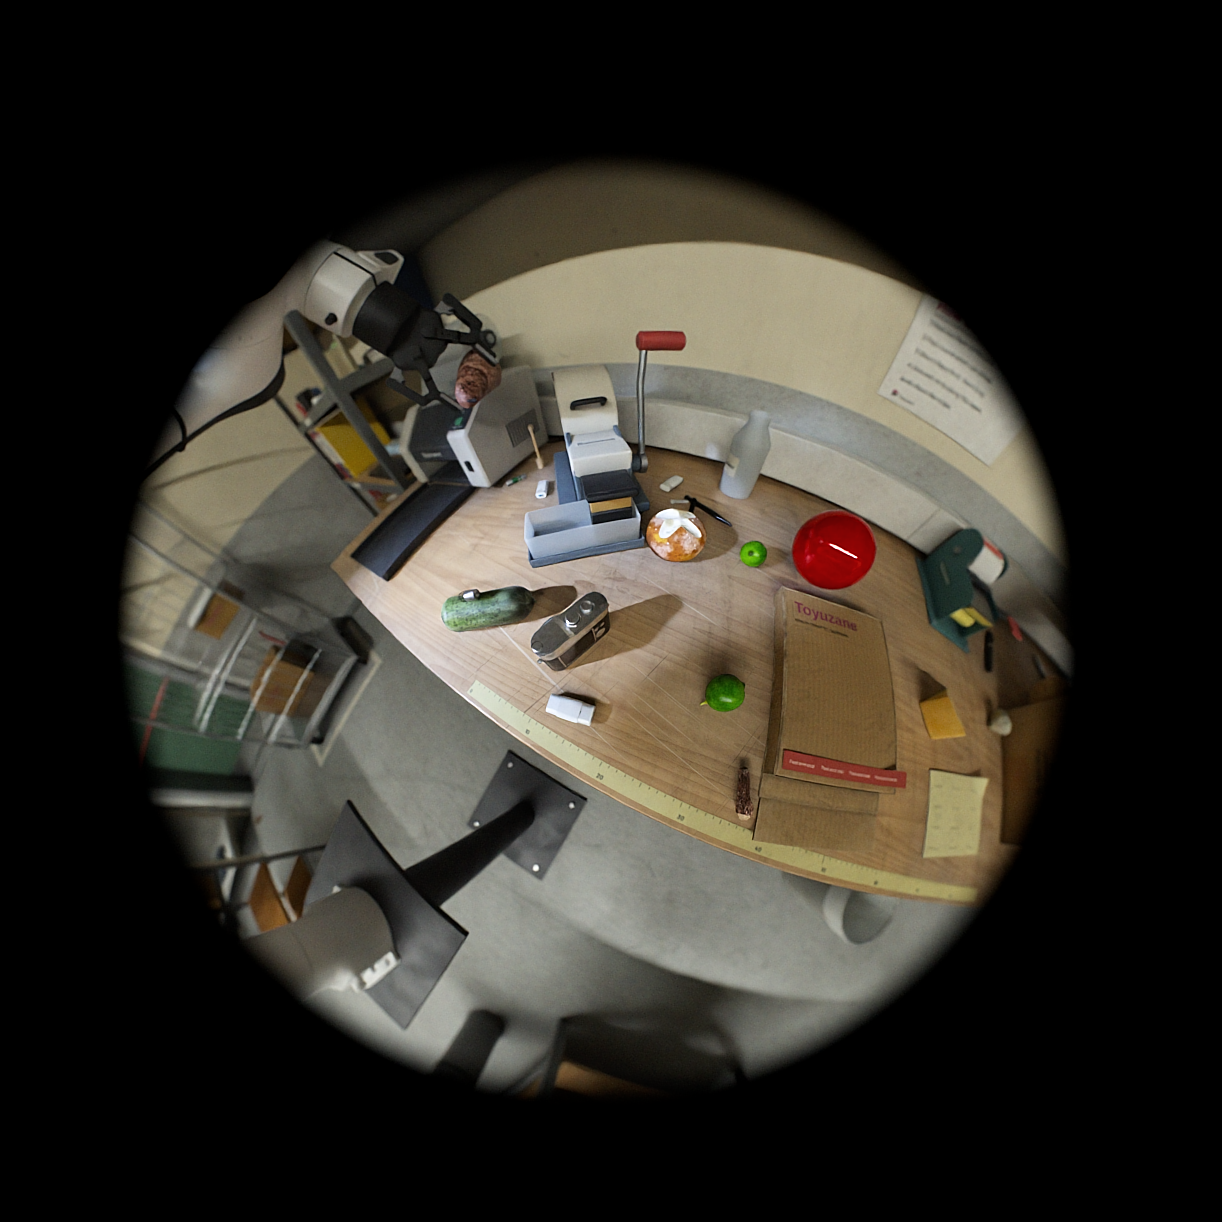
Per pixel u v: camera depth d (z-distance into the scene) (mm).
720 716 248
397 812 919
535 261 226
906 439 217
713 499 419
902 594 282
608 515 327
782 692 228
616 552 373
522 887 756
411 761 1049
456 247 189
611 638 306
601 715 264
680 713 256
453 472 546
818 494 381
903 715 202
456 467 560
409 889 220
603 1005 444
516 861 807
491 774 1008
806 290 137
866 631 241
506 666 303
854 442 292
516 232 167
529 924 668
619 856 805
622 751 244
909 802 151
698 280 199
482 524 450
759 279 158
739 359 294
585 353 403
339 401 343
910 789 158
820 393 265
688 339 303
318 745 1099
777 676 249
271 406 525
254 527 742
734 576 332
